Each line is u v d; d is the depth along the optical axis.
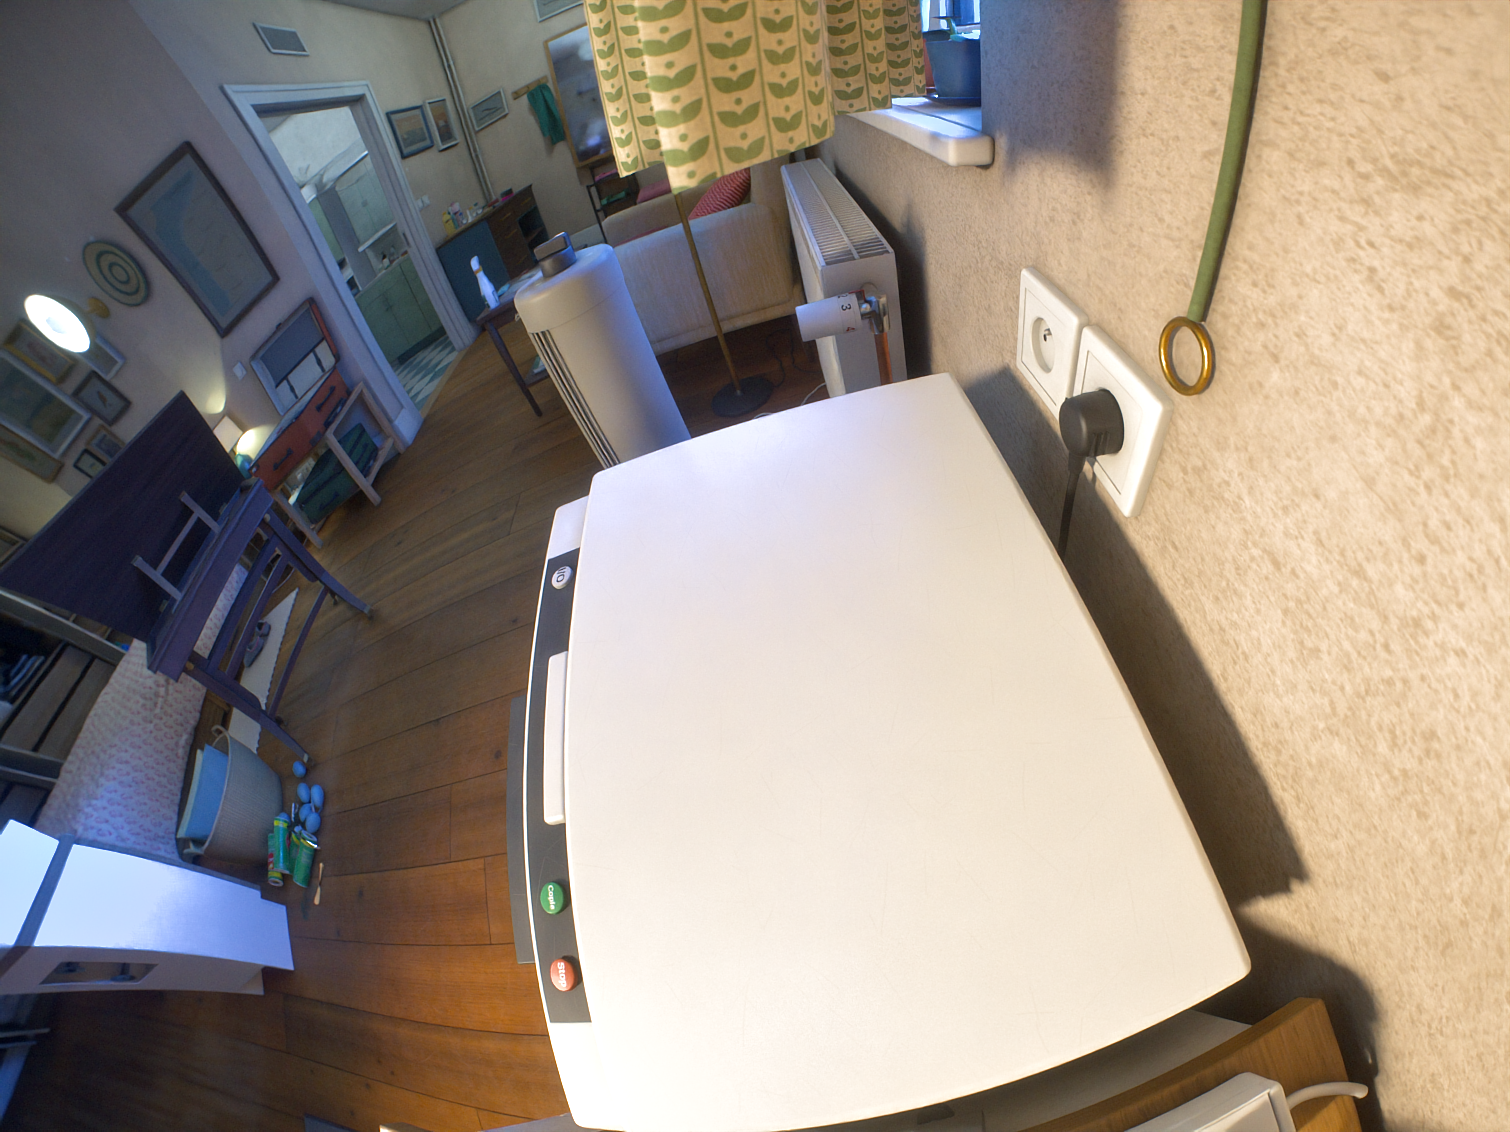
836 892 0.200
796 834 0.213
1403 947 0.152
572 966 0.190
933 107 0.413
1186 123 0.147
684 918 0.192
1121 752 0.227
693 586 0.282
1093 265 0.259
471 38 1.100
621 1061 0.155
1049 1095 0.236
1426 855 0.143
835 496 0.313
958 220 0.421
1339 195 0.107
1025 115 0.247
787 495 0.315
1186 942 0.183
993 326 0.435
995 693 0.244
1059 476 0.406
